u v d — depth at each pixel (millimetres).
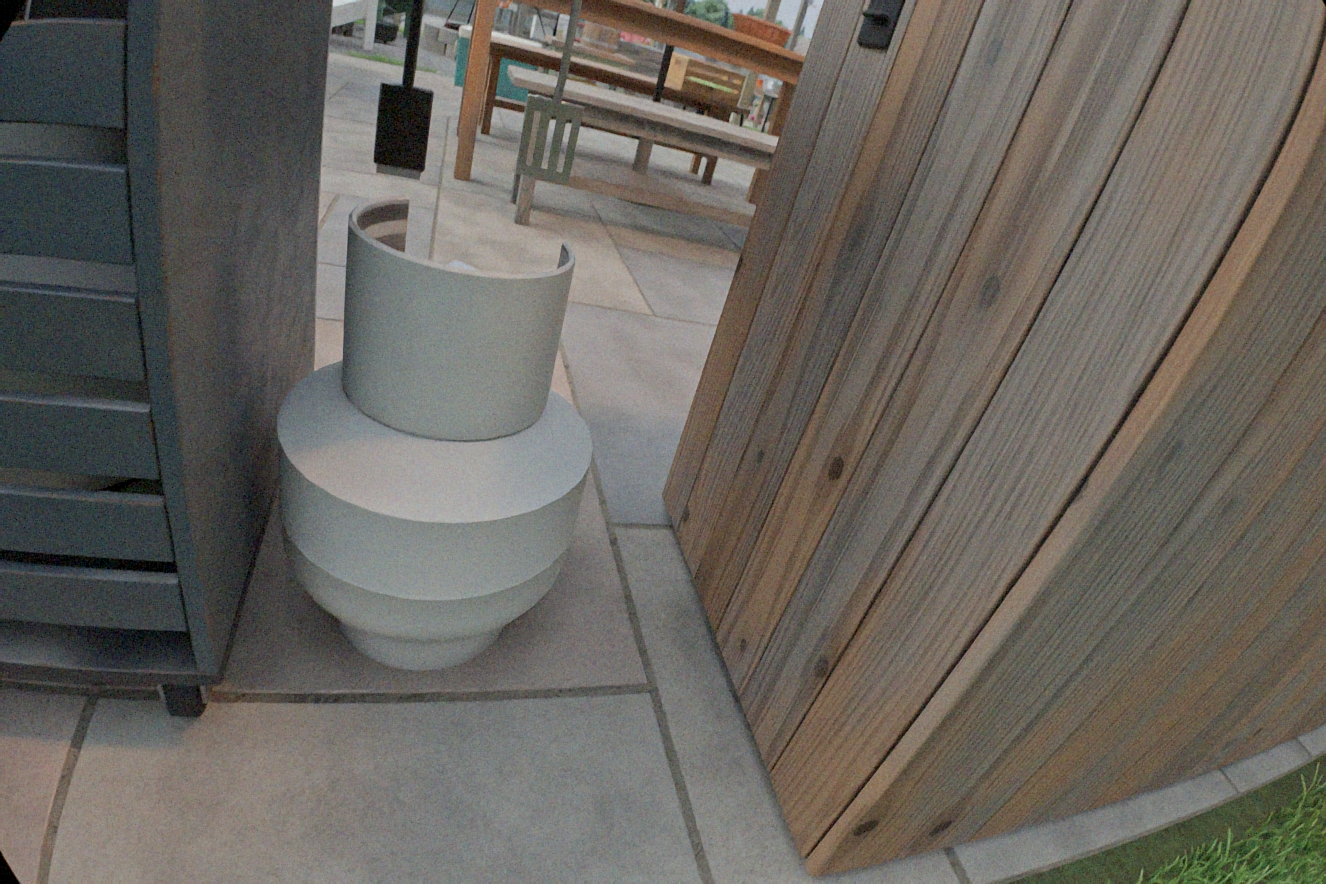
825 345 684
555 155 959
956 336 515
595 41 4550
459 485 573
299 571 624
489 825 609
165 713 594
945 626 500
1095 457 398
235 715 617
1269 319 341
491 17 2177
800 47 2703
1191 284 344
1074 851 747
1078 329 413
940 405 526
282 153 593
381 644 705
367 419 577
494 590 628
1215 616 550
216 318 459
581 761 692
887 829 604
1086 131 411
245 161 479
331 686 678
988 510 472
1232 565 501
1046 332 436
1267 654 666
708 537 911
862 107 653
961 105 522
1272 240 308
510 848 596
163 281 355
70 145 428
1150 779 795
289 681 667
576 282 1876
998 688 495
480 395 566
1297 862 760
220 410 492
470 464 583
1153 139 366
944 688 496
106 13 633
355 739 639
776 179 812
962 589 488
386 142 873
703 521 931
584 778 677
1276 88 295
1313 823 837
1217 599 530
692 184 3663
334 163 2225
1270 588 558
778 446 756
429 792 618
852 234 655
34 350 351
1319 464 456
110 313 354
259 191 532
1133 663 549
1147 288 369
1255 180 311
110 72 290
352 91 3436
